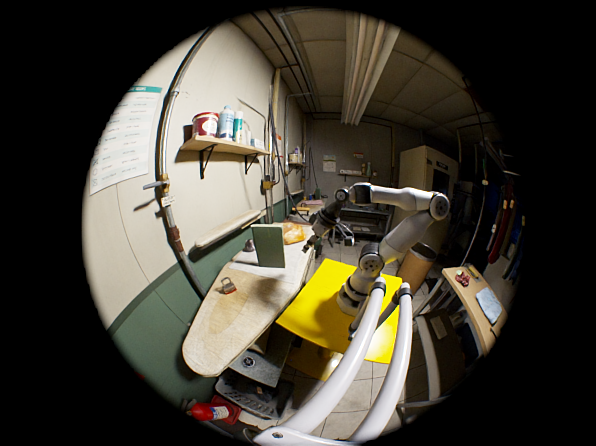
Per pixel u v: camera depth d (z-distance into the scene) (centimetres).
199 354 15.0
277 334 49.7
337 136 213.1
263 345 39.2
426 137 151.4
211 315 29.1
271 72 63.3
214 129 35.2
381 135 188.4
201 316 27.4
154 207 25.5
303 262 61.1
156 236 27.3
